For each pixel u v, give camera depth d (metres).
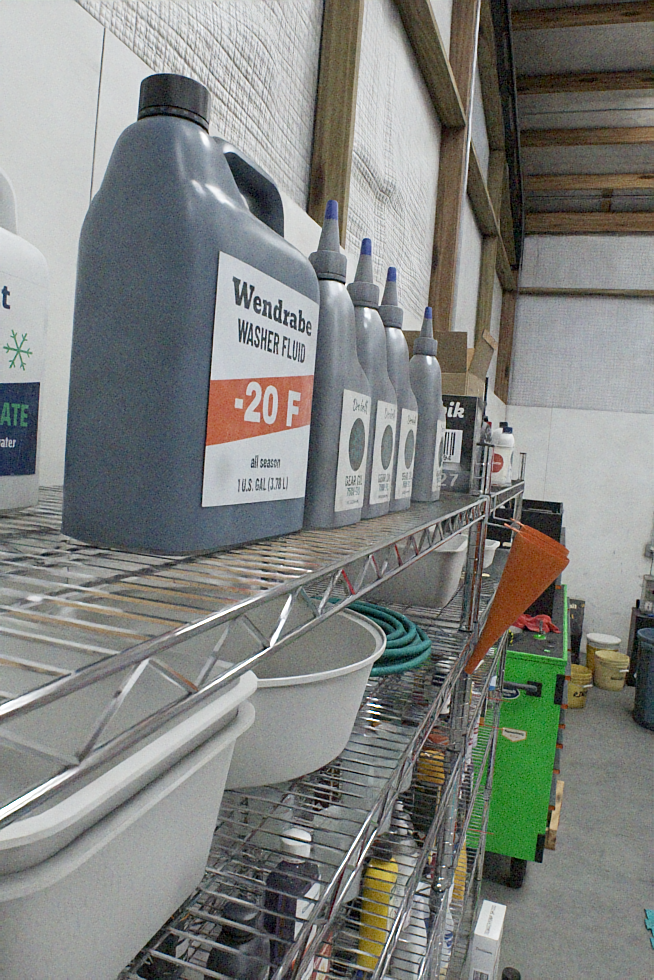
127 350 0.405
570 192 6.455
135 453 0.405
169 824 0.423
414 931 1.523
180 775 0.403
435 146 3.407
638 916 2.800
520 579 1.215
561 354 6.869
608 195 6.306
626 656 5.820
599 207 6.623
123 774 0.350
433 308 3.567
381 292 2.249
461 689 1.308
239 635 0.953
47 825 0.298
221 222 0.405
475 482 1.286
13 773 0.580
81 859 0.316
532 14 4.563
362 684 0.724
